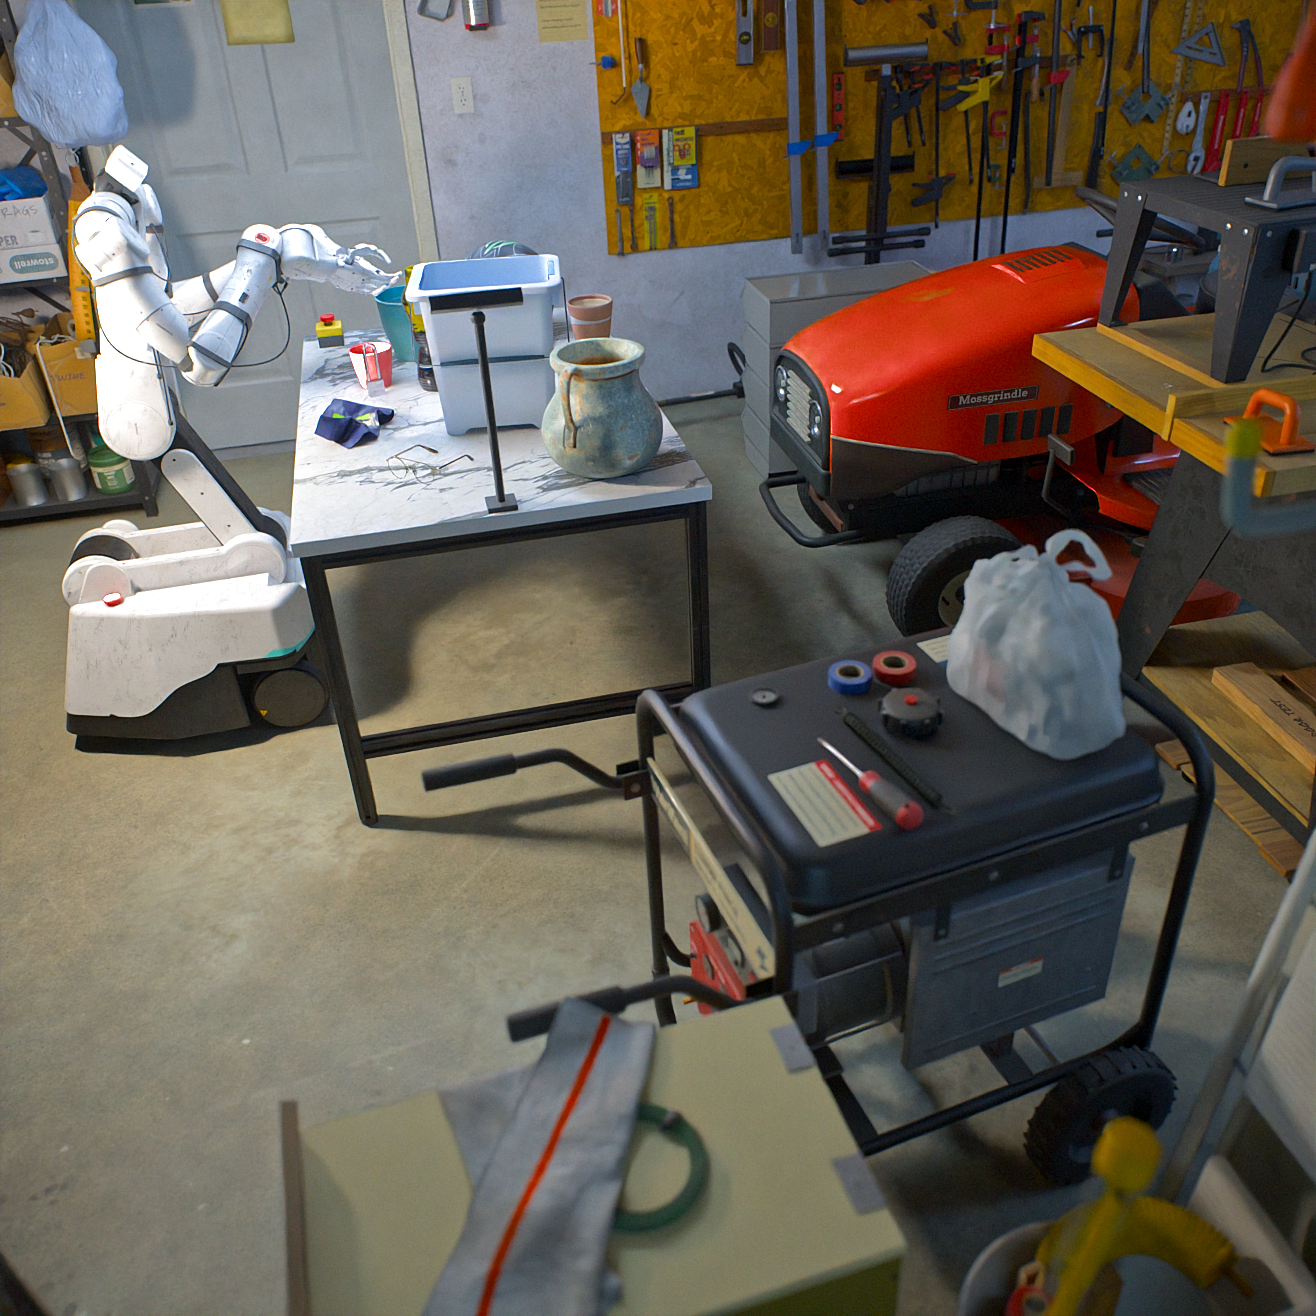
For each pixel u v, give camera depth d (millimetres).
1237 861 2450
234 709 2885
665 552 3728
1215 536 2341
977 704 1662
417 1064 2104
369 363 2944
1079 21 4412
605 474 2420
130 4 3813
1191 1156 1466
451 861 2552
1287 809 2206
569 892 2456
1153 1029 1808
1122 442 3095
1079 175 4678
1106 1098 1738
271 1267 1797
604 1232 1106
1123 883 1630
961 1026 1656
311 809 2722
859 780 1523
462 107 4095
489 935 2362
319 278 2623
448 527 2329
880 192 4393
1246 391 2099
